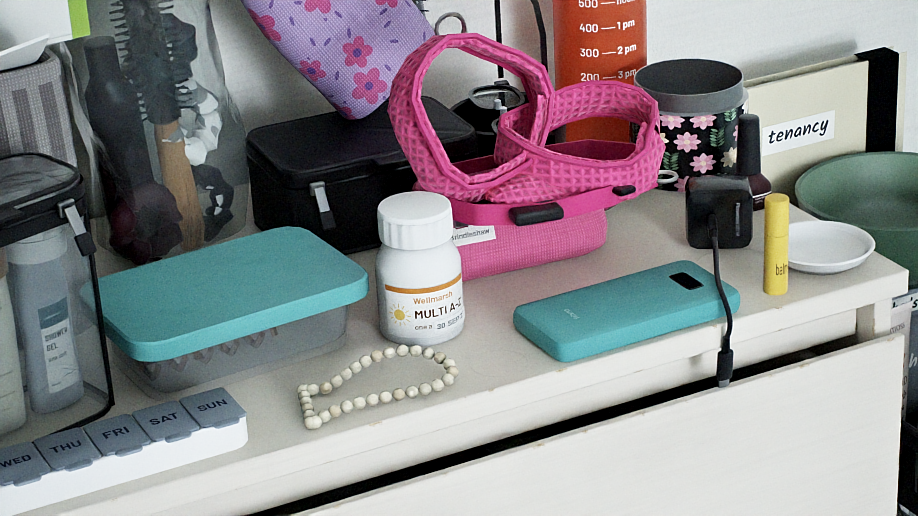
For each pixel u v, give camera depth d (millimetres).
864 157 1766
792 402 1377
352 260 1322
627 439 1322
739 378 1543
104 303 1282
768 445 1381
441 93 1664
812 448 1401
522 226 1394
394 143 1446
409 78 1345
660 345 1306
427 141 1330
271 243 1353
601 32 1560
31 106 1274
